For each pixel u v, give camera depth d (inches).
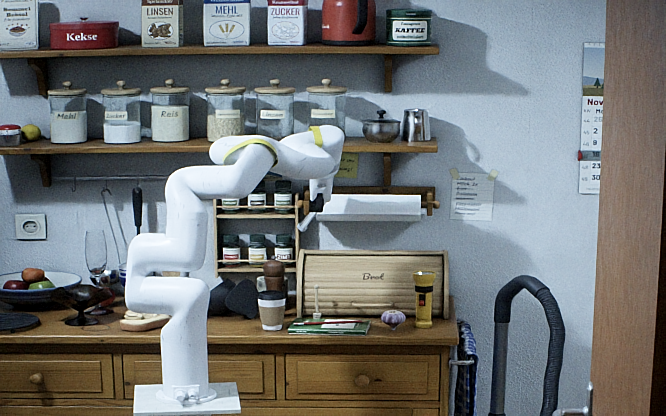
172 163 162.20
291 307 161.65
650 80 77.59
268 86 159.25
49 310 159.84
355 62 158.44
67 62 157.76
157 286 132.14
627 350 87.46
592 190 163.84
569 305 168.90
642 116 81.14
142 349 151.49
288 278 167.27
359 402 153.94
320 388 153.09
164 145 154.05
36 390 152.70
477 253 166.53
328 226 165.15
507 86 159.65
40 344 151.10
